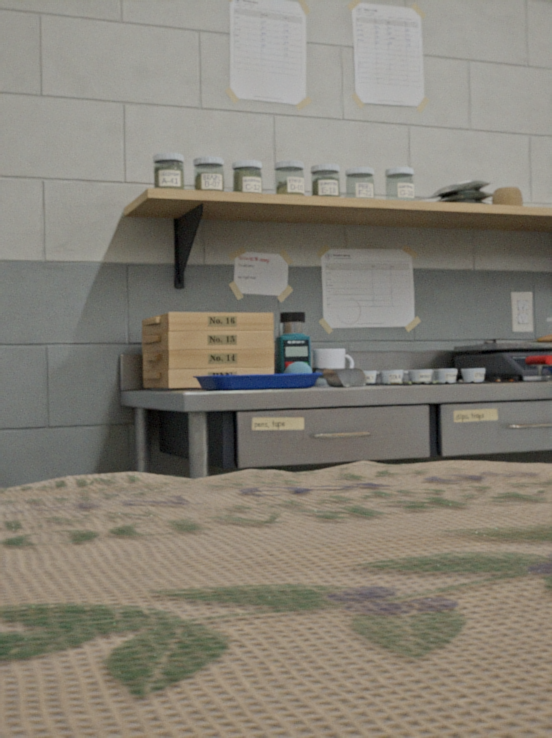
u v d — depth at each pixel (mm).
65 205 2369
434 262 2731
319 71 2616
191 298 2477
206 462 1893
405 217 2531
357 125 2654
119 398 2407
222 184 2345
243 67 2537
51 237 2355
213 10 2513
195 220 2307
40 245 2346
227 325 2174
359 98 2656
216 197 2229
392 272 2681
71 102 2379
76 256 2376
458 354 2727
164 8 2467
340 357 2411
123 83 2425
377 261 2665
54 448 2348
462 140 2771
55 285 2356
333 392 1957
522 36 2850
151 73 2451
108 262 2403
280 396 1916
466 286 2766
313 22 2613
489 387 2087
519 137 2840
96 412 2386
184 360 2137
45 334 2346
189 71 2487
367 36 2667
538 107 2865
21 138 2334
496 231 2806
